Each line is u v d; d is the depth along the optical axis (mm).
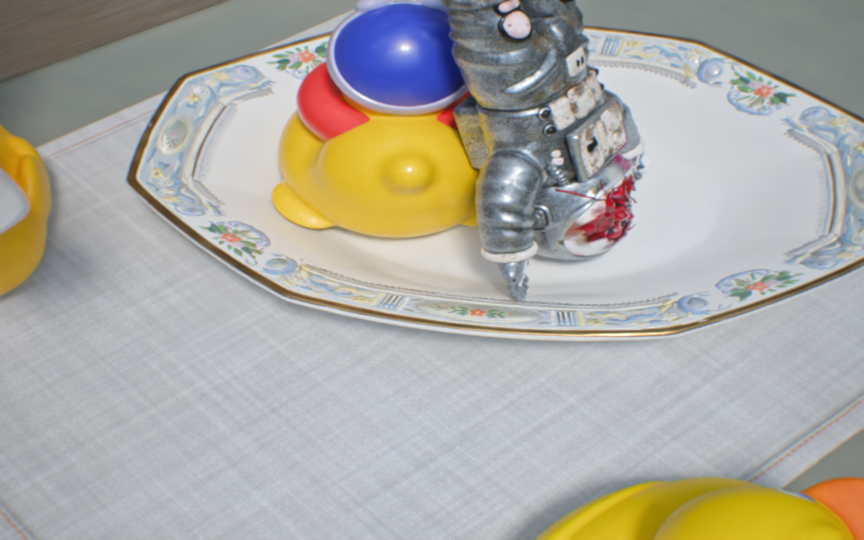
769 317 421
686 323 381
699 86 467
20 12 801
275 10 549
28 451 389
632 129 430
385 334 419
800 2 547
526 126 375
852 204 420
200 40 535
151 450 389
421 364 410
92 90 514
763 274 401
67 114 504
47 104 508
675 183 458
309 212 432
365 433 392
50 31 826
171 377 408
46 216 431
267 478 381
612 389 402
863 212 416
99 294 433
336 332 420
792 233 421
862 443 391
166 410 399
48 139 494
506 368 408
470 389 403
